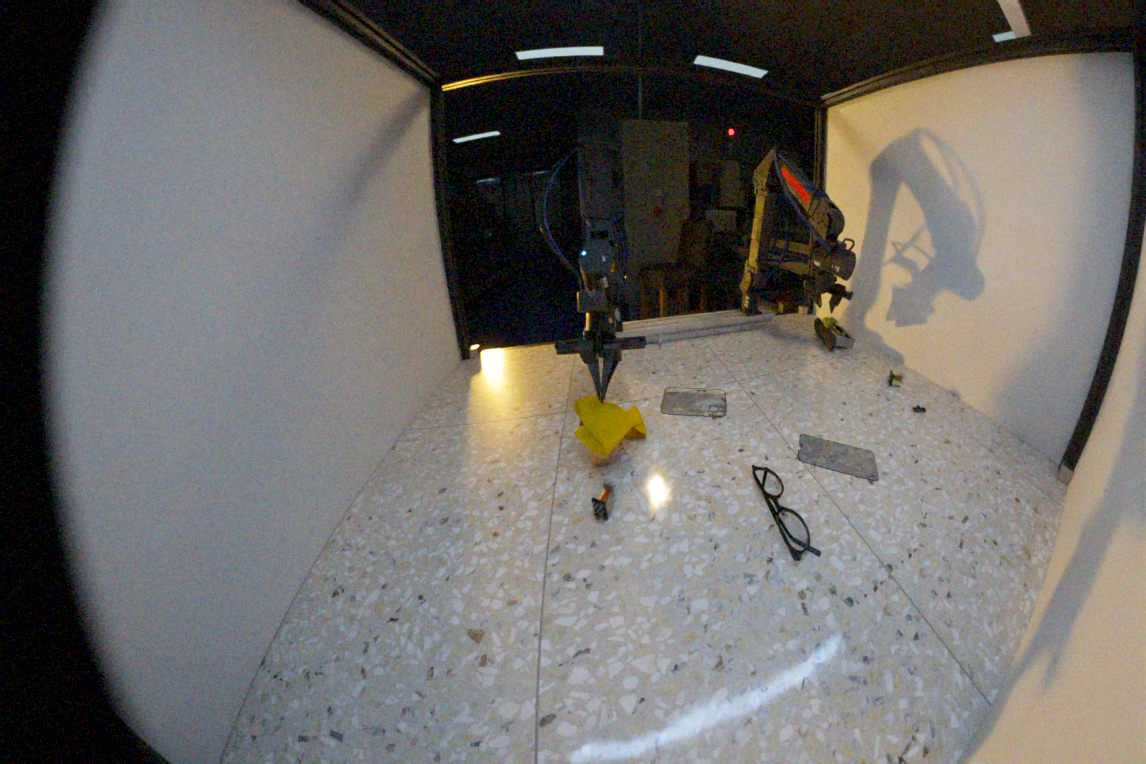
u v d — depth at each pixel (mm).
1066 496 203
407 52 360
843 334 827
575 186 8195
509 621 212
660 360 744
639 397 593
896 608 206
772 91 786
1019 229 338
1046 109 226
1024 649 99
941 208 521
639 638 218
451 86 534
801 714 152
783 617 228
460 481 359
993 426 404
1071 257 236
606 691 175
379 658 130
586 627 222
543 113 4528
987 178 390
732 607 243
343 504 243
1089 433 195
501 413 524
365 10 987
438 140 551
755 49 2869
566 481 389
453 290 675
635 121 2340
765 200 784
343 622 134
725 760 131
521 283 6075
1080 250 216
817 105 840
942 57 402
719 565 285
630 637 218
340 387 276
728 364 720
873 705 141
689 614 239
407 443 406
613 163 627
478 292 4689
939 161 501
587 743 138
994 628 142
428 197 557
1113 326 155
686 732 151
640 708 166
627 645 212
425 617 186
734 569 280
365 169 324
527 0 1774
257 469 108
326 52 174
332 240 261
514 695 157
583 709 160
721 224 3097
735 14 2258
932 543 254
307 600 123
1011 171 333
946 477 335
